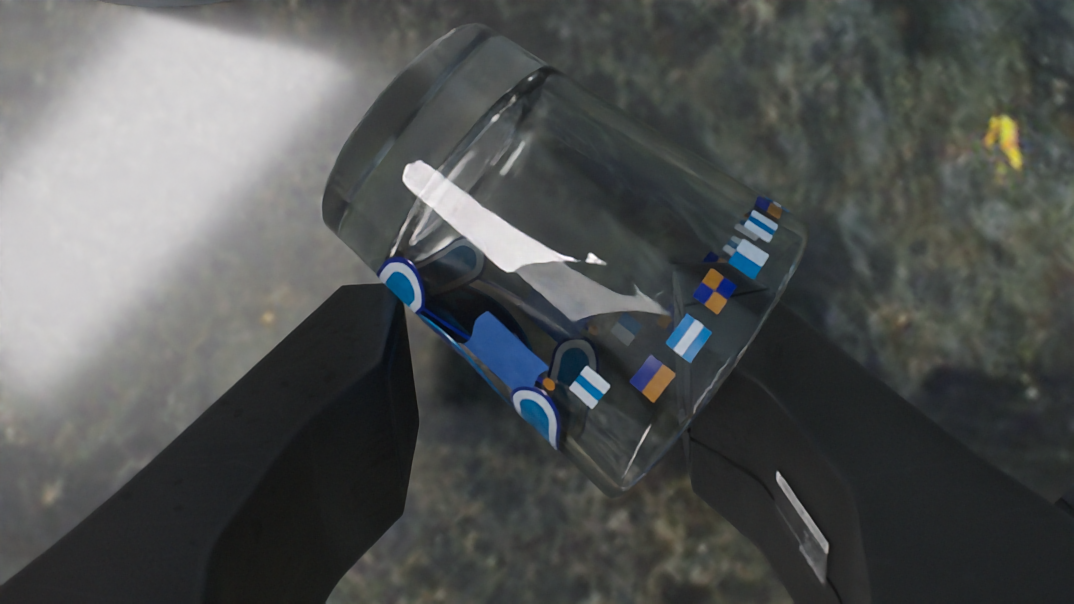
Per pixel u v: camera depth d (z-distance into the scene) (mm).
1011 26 158
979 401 159
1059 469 159
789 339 122
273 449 106
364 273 162
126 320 163
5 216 163
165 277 163
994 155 159
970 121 159
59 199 163
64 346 163
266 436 108
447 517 162
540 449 161
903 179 159
